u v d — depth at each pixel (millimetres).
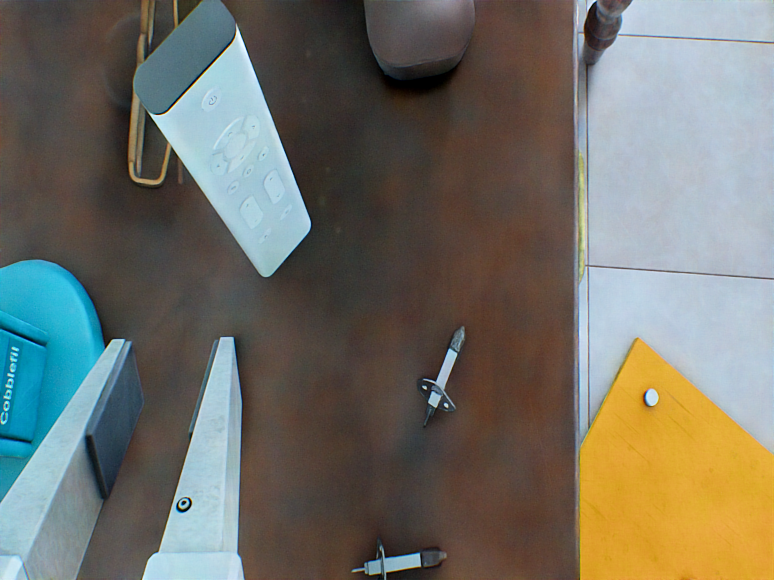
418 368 389
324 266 404
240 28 438
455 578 365
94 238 413
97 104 432
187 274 406
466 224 405
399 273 401
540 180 409
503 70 425
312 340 395
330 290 401
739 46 1074
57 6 448
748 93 1057
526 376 386
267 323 398
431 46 390
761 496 924
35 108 433
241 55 248
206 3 240
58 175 423
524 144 414
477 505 372
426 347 391
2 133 430
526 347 389
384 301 398
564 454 376
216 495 158
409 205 409
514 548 367
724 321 987
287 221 371
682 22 1087
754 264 1002
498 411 382
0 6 449
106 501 381
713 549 913
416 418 383
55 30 444
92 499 179
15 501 158
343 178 415
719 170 1034
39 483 162
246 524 376
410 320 395
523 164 411
